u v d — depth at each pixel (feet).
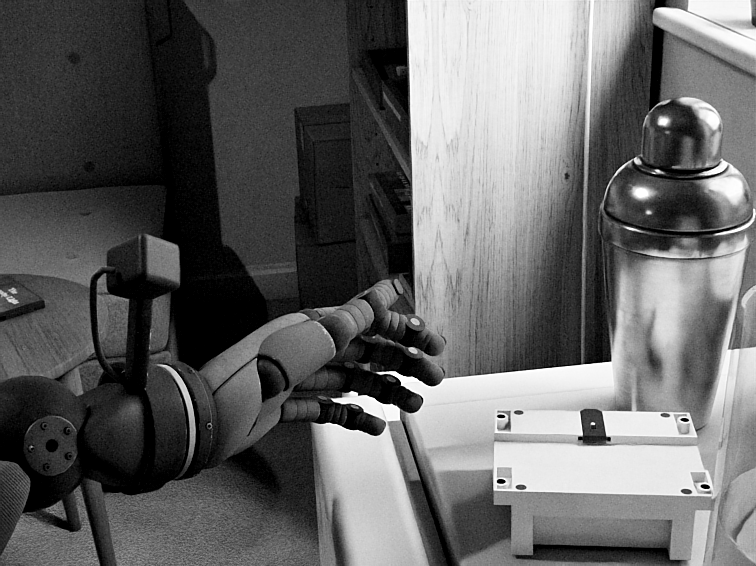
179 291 8.445
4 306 5.768
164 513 6.973
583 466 2.064
